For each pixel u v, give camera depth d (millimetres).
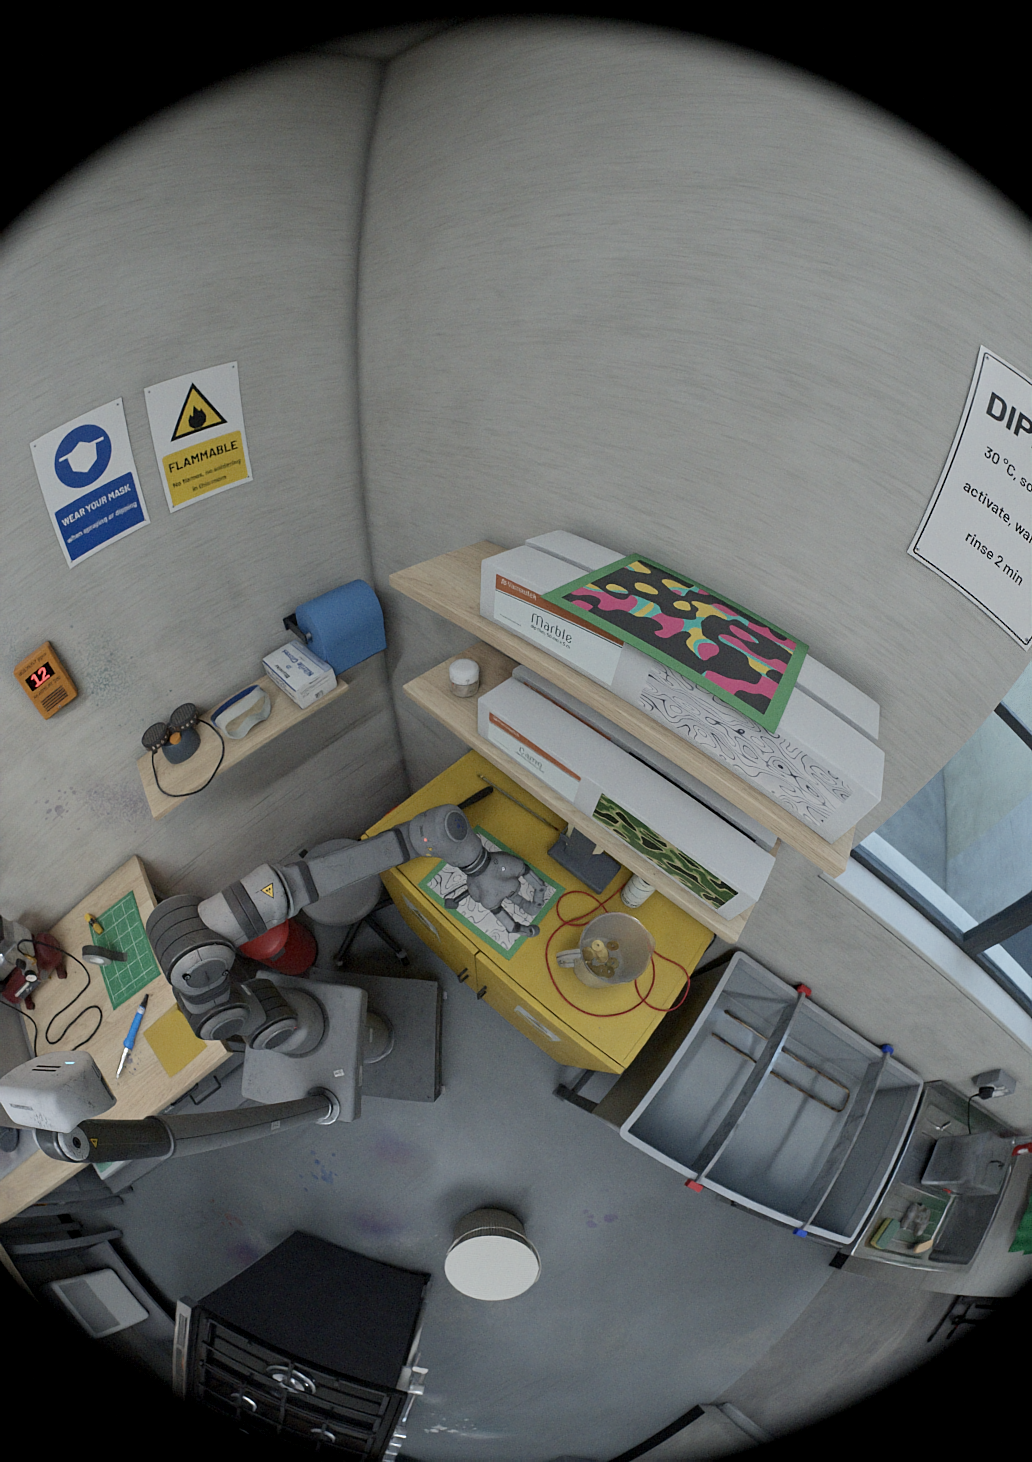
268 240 292
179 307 293
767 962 892
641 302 328
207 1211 655
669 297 303
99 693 650
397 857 646
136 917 790
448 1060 1395
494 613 570
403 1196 966
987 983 444
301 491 824
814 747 353
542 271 354
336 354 630
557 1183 1063
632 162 146
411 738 1651
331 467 842
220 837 1200
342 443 818
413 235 372
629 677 474
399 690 1479
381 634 1094
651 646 425
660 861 621
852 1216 369
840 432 296
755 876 540
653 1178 1065
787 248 165
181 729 808
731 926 577
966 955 500
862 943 638
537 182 221
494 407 580
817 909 696
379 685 1476
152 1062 561
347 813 1737
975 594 270
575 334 413
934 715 382
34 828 573
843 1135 557
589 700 512
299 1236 686
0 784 455
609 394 454
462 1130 1200
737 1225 841
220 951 373
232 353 460
